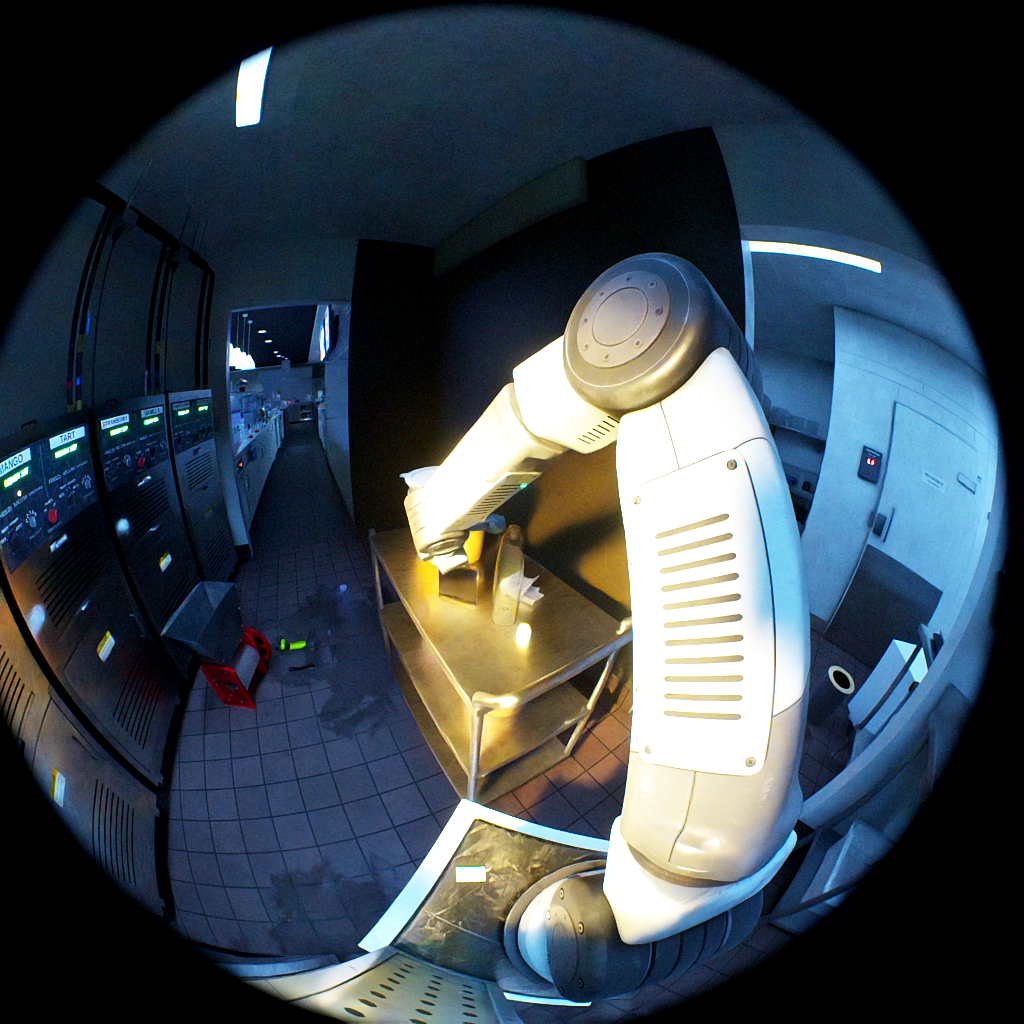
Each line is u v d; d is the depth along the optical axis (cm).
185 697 102.0
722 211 52.4
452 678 60.2
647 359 11.8
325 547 270.0
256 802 70.8
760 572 7.9
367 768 101.5
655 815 8.1
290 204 107.1
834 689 86.4
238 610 121.8
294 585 212.8
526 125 62.2
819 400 251.3
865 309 76.2
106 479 62.5
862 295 66.1
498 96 42.8
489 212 146.7
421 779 100.8
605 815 85.0
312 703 126.5
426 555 51.3
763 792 5.2
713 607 9.2
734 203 46.7
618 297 13.1
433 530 37.7
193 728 88.7
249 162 50.9
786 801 5.2
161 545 105.2
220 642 101.5
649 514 12.2
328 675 144.9
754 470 8.6
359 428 253.1
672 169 56.2
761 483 8.4
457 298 210.6
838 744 72.0
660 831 7.3
